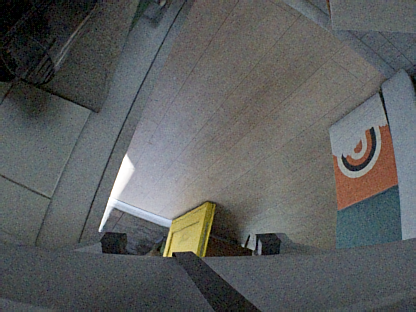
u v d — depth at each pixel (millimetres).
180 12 624
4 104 376
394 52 1132
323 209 2584
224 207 2937
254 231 3355
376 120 1338
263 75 1473
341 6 390
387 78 1270
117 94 477
